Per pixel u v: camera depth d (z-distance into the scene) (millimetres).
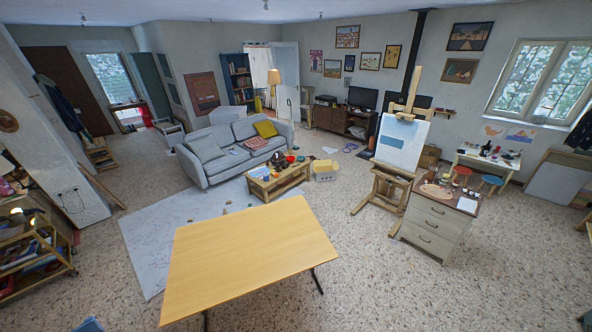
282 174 3079
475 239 2527
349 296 1995
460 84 3424
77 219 2717
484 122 3404
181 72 4309
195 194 3368
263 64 6678
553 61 2769
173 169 4056
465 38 3150
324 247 1617
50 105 3235
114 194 3417
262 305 1942
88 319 1090
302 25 5080
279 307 1925
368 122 4433
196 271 1468
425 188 2114
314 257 1545
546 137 2988
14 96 2032
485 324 1781
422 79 3772
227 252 1595
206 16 3479
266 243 1659
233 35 4781
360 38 4244
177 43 4086
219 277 1427
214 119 4266
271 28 5389
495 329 1749
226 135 3779
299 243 1653
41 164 2318
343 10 3117
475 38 3076
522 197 3164
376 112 4586
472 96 3378
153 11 2802
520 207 2981
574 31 2482
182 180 3727
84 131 3961
